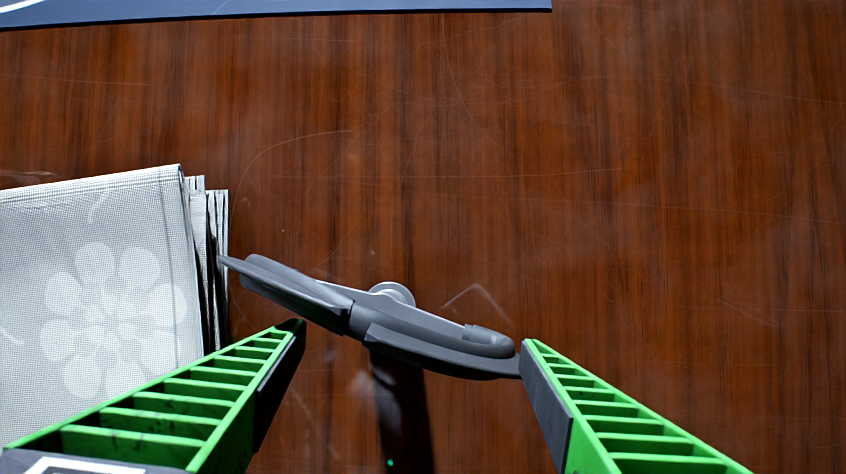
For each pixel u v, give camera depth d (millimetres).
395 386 325
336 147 334
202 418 125
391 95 336
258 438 147
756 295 325
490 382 324
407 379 325
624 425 146
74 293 282
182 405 133
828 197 327
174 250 281
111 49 341
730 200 328
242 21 340
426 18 338
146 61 340
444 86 336
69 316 281
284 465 323
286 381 180
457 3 337
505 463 321
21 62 342
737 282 325
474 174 332
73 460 101
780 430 320
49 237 280
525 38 337
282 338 193
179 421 123
